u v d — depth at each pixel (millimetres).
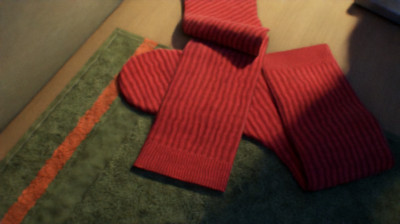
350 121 373
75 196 353
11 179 362
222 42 430
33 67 401
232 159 367
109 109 400
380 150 359
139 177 361
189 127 382
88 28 455
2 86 375
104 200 350
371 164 352
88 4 438
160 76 416
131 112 398
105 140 382
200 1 478
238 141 375
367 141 362
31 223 340
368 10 476
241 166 366
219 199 350
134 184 358
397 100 408
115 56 436
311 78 413
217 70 415
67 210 346
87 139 382
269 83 407
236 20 462
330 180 344
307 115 385
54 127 390
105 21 470
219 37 429
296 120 382
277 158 370
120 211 345
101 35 459
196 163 364
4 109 389
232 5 475
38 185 358
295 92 399
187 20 450
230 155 368
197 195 352
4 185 359
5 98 384
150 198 351
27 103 414
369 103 406
